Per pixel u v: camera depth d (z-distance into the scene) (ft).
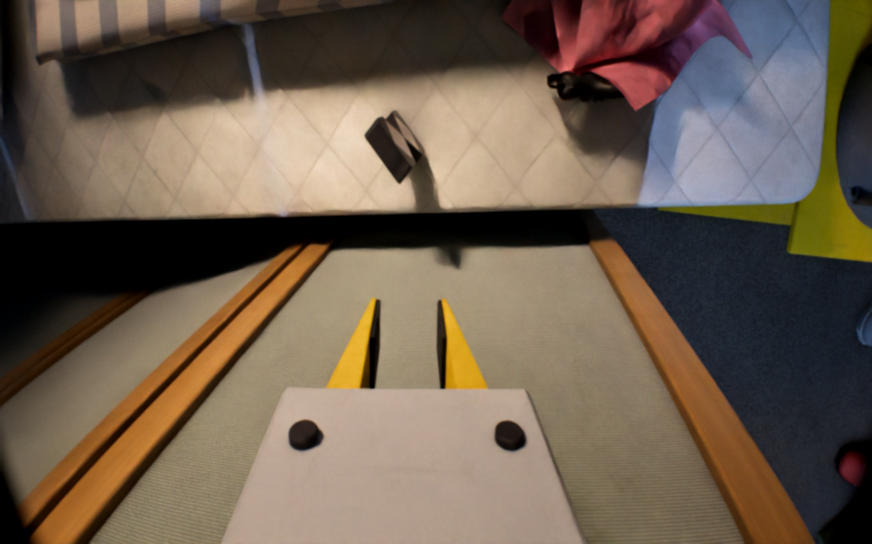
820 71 1.468
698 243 3.355
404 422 0.294
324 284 1.720
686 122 1.583
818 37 1.446
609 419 0.962
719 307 3.431
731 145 1.574
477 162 1.719
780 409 3.529
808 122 1.512
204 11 1.465
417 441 0.278
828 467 3.576
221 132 1.840
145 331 1.829
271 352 1.301
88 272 3.129
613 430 0.930
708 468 0.801
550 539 0.215
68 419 1.196
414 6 1.634
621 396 1.026
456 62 1.654
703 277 3.402
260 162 1.843
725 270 3.365
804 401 3.484
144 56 1.820
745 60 1.507
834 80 1.780
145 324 1.949
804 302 3.319
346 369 0.479
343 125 1.762
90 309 2.547
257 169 1.851
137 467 0.855
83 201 2.018
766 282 3.335
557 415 0.990
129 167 1.939
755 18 1.473
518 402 0.318
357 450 0.268
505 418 0.302
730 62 1.517
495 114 1.673
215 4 1.451
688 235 3.354
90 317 2.375
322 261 1.941
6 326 2.326
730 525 0.684
